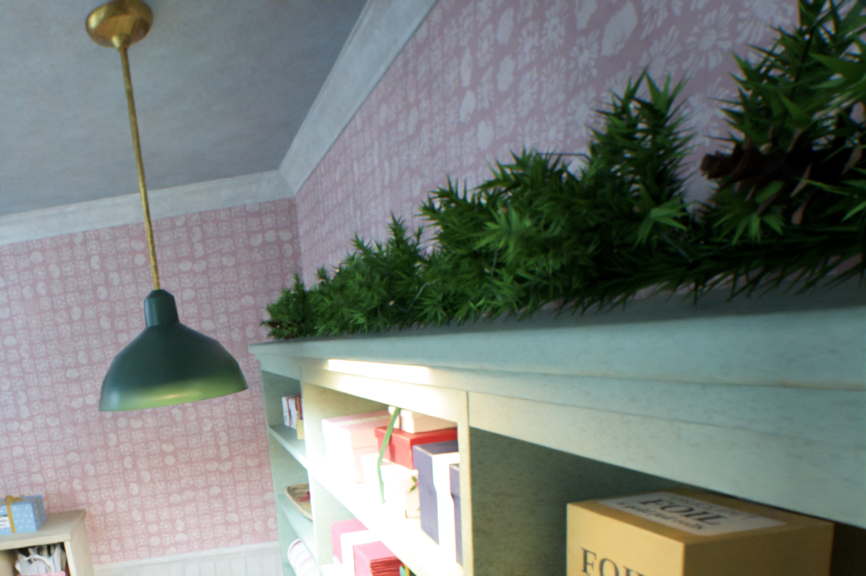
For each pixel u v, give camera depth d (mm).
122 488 2550
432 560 740
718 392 274
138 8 1025
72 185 2004
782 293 338
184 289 2361
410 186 1218
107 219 2290
